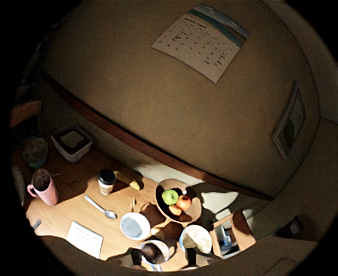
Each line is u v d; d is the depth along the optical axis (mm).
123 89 323
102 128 358
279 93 346
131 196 336
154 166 462
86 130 367
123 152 426
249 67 305
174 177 495
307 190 390
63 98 259
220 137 425
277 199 759
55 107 272
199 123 396
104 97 323
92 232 115
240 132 422
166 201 360
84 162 293
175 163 443
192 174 474
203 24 219
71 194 155
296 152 547
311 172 433
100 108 339
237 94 355
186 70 315
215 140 429
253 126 414
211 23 214
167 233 266
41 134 154
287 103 367
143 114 369
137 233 202
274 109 383
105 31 178
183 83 334
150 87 332
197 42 262
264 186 643
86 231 102
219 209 684
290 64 253
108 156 430
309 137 508
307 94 323
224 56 287
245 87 343
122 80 308
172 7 165
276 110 385
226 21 200
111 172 270
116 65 277
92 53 220
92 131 373
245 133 426
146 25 211
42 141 115
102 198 243
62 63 166
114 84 309
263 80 325
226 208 694
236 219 363
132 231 202
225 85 341
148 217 295
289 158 556
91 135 380
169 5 156
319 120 420
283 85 324
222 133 419
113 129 365
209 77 324
